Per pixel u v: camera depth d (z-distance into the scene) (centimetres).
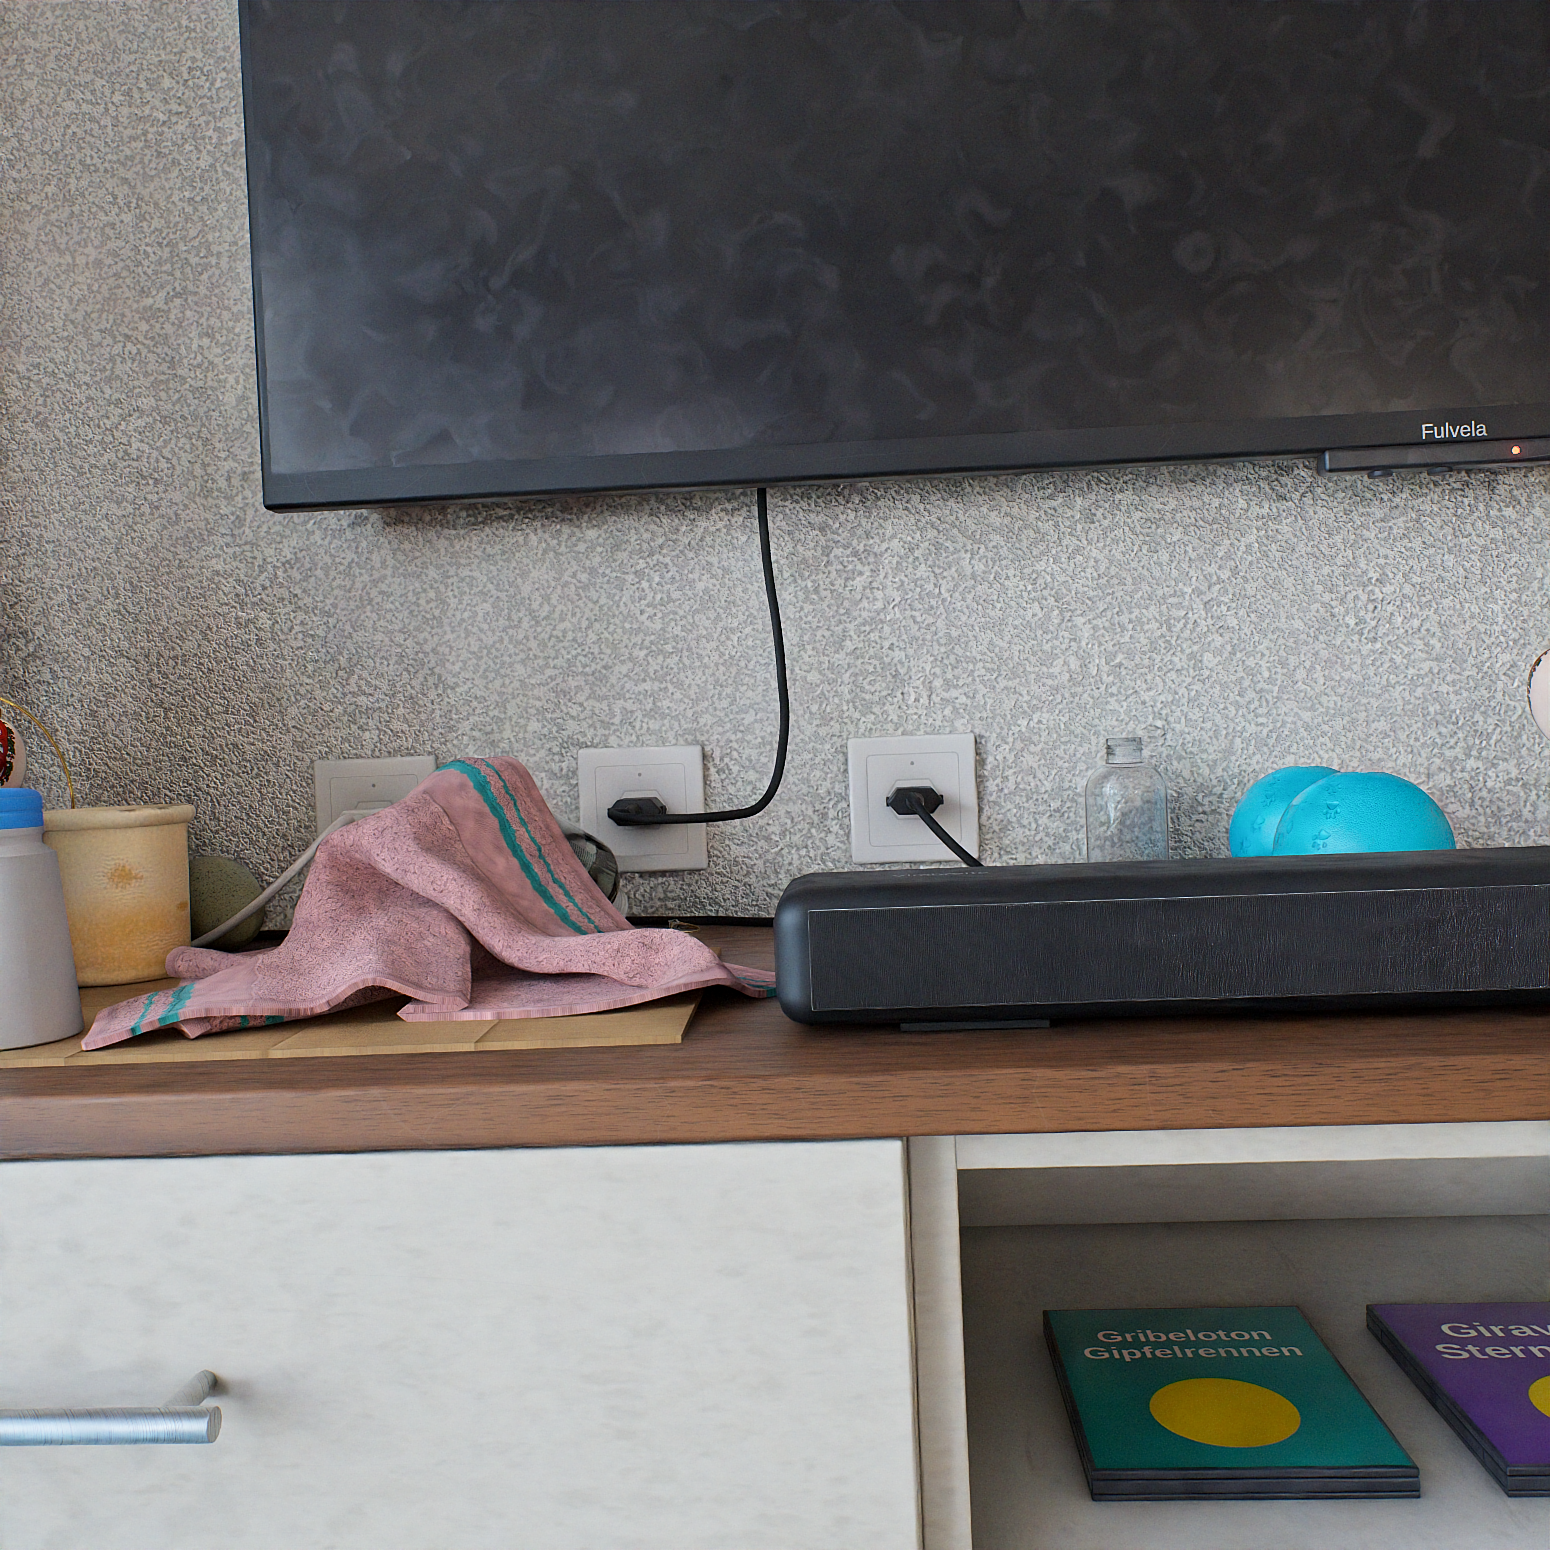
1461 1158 92.6
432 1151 53.0
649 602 96.0
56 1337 53.9
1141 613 94.0
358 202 88.9
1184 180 85.8
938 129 86.6
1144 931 56.2
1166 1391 67.4
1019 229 86.4
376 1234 53.0
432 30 88.4
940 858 94.3
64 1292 53.8
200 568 97.8
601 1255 52.5
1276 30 85.2
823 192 87.1
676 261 87.8
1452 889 55.5
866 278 87.1
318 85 88.9
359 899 73.3
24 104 97.8
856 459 87.4
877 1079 51.5
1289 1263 85.8
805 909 57.4
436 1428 53.1
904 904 57.1
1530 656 92.5
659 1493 52.6
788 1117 51.7
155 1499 53.8
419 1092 52.5
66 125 97.7
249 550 97.6
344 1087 52.8
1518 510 92.3
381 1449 53.2
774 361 87.5
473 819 76.5
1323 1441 62.1
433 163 88.6
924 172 86.7
